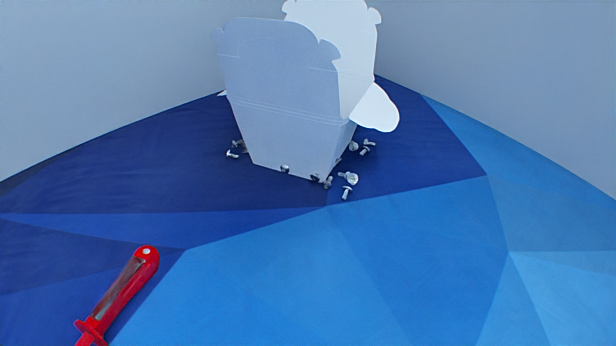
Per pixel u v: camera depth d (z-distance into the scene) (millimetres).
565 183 418
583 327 238
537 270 303
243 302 287
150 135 500
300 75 321
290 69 320
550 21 384
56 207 367
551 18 381
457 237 346
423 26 561
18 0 317
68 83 427
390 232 355
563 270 298
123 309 270
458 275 307
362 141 491
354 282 306
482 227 357
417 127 526
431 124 535
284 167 418
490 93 513
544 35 401
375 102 397
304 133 374
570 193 400
